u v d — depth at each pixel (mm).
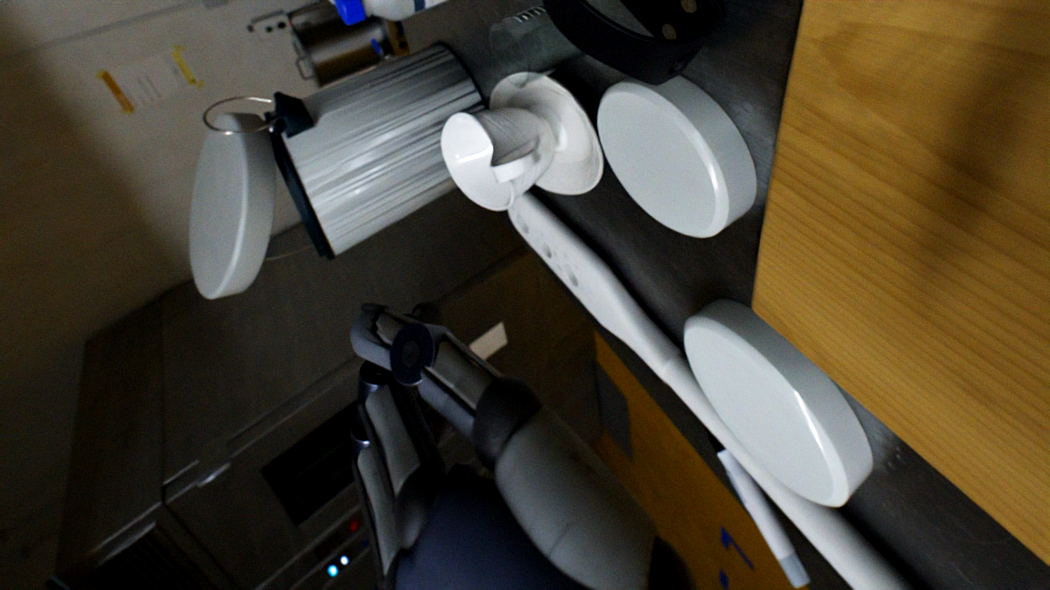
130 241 2719
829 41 220
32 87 2290
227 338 2574
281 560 2524
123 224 2671
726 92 319
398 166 642
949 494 309
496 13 552
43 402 2823
